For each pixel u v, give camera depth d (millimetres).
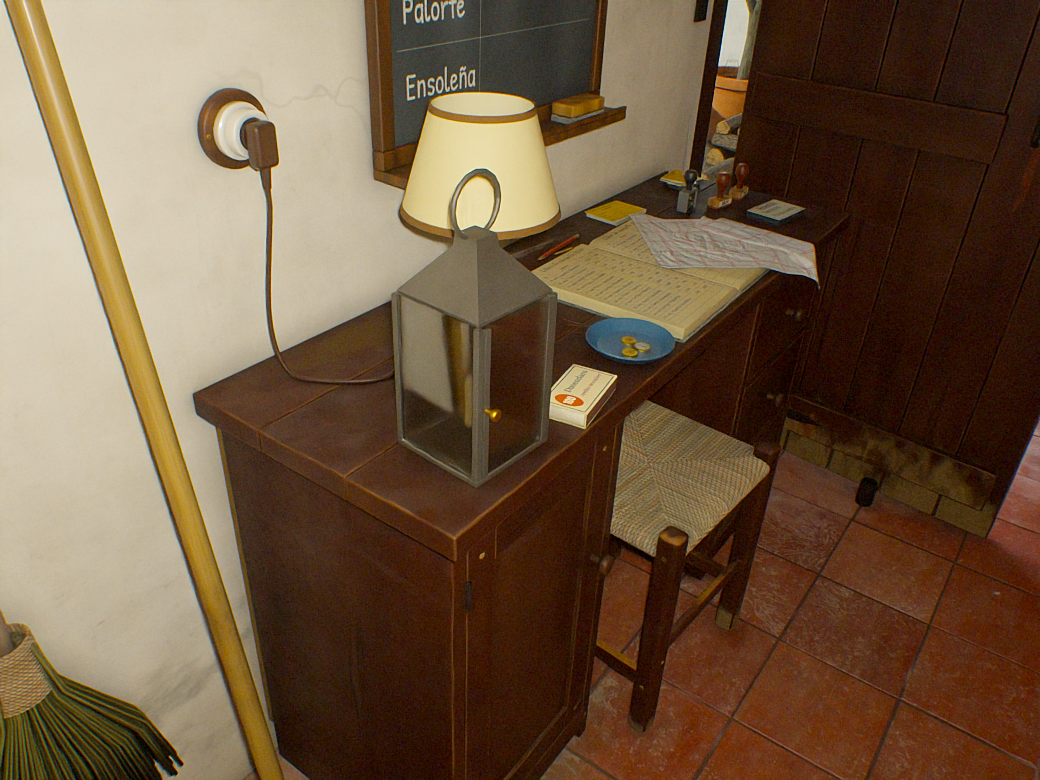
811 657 1743
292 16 1021
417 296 884
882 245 1956
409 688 1109
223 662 1032
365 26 1119
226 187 1027
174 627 1206
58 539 1002
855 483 2264
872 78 1835
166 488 921
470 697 1093
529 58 1406
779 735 1579
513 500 945
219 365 1111
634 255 1513
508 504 938
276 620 1275
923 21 1728
